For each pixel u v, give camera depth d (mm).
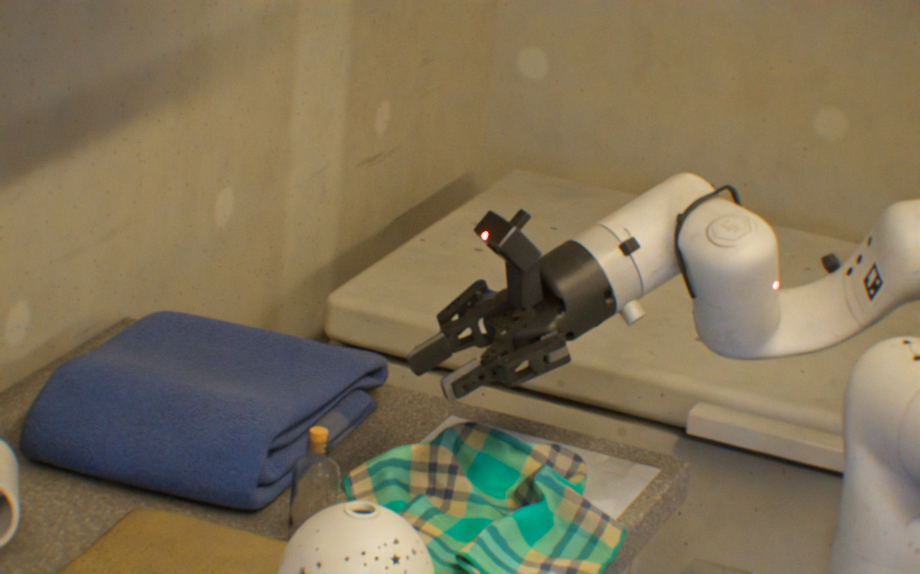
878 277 2169
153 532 2108
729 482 2700
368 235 3127
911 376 1898
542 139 3399
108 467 2193
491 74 3401
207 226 2707
